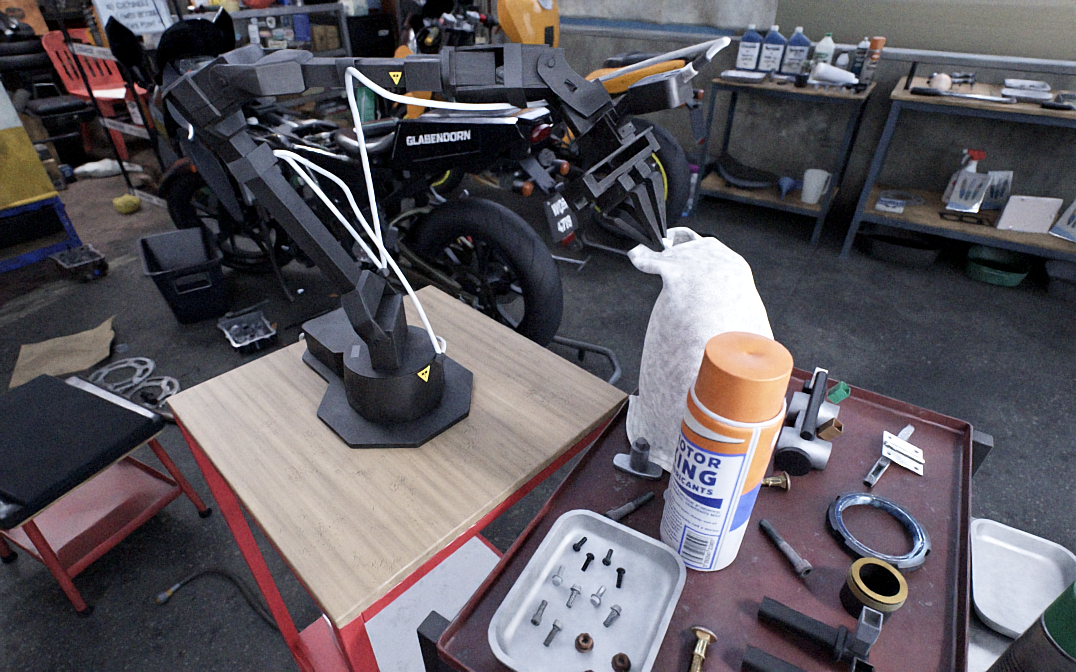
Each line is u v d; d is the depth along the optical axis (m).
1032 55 7.621
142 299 2.584
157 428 1.392
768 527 0.611
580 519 0.604
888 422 0.762
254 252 2.751
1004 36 7.678
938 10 7.907
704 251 0.596
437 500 0.649
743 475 0.493
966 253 3.027
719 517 0.526
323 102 4.350
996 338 2.363
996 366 2.203
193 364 2.184
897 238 3.121
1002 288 2.714
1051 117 2.283
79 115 3.901
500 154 1.773
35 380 1.449
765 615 0.526
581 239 2.971
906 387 2.094
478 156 1.618
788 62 3.044
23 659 1.278
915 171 3.088
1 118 2.585
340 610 0.540
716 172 3.259
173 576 1.449
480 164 1.662
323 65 0.534
